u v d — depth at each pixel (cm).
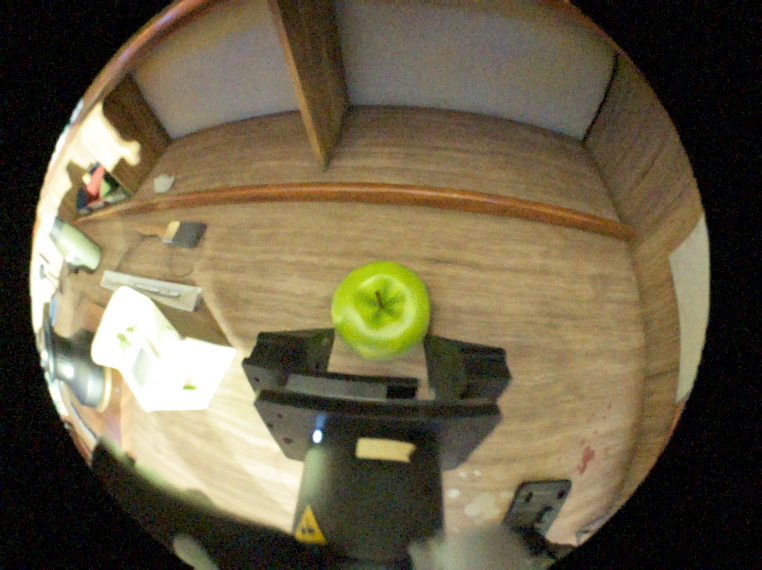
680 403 6.2
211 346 20.8
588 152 33.8
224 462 19.9
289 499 18.3
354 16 24.0
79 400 15.1
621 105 19.6
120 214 36.6
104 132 24.7
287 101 40.1
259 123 41.8
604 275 24.4
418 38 26.7
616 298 23.0
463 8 19.9
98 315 26.0
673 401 9.8
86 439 17.6
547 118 33.9
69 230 23.3
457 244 27.7
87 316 26.2
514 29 20.5
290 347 11.6
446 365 13.5
